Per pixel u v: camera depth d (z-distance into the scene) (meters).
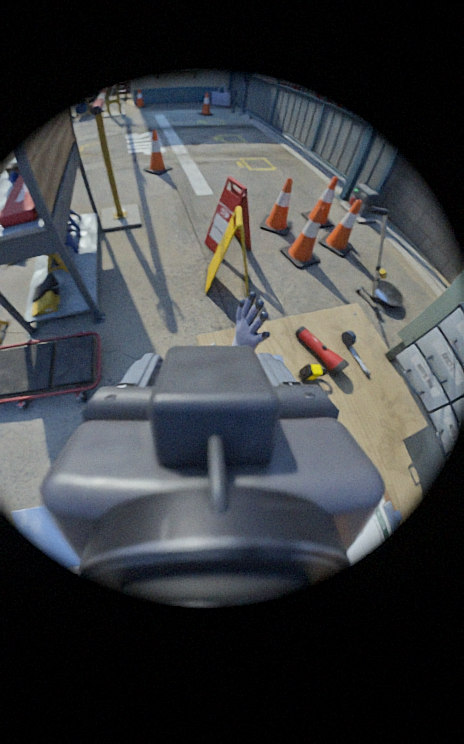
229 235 1.508
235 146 3.651
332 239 2.236
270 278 2.002
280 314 1.803
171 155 3.307
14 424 1.274
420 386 0.474
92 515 0.051
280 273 2.042
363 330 0.772
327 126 2.908
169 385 0.058
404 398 0.648
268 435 0.056
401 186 2.404
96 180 2.819
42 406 1.345
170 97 5.400
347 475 0.055
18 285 1.836
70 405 1.363
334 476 0.055
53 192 1.098
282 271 2.056
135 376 0.119
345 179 2.936
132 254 2.075
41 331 1.617
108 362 1.523
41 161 0.949
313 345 0.693
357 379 0.675
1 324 1.572
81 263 1.844
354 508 0.051
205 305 1.812
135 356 1.556
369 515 0.053
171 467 0.059
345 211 2.721
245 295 1.886
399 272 2.182
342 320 0.789
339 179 3.036
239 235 2.202
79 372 1.359
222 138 3.851
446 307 0.487
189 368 0.067
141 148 3.448
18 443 1.221
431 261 2.327
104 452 0.063
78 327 1.650
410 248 2.435
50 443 1.241
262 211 2.559
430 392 0.449
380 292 1.878
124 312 1.738
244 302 0.583
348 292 1.974
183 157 3.275
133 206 2.432
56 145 1.176
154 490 0.053
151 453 0.064
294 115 3.458
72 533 0.054
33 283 1.715
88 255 1.897
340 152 2.873
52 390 1.402
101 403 0.087
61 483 0.053
